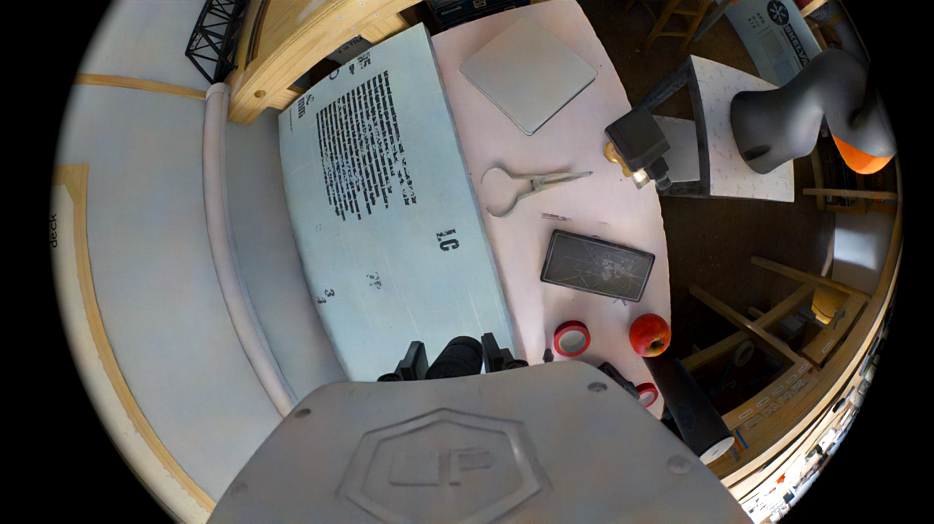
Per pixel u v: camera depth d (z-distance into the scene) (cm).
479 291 34.2
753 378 48.6
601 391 5.2
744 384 50.1
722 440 9.1
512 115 32.0
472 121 35.3
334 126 37.5
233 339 26.4
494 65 31.7
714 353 56.5
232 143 33.7
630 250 31.0
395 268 36.9
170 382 11.0
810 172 65.2
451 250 34.6
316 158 39.0
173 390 10.8
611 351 33.5
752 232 89.7
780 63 50.1
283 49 25.0
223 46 24.2
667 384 22.0
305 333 42.9
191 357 17.0
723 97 38.7
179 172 21.5
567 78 29.7
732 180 40.8
